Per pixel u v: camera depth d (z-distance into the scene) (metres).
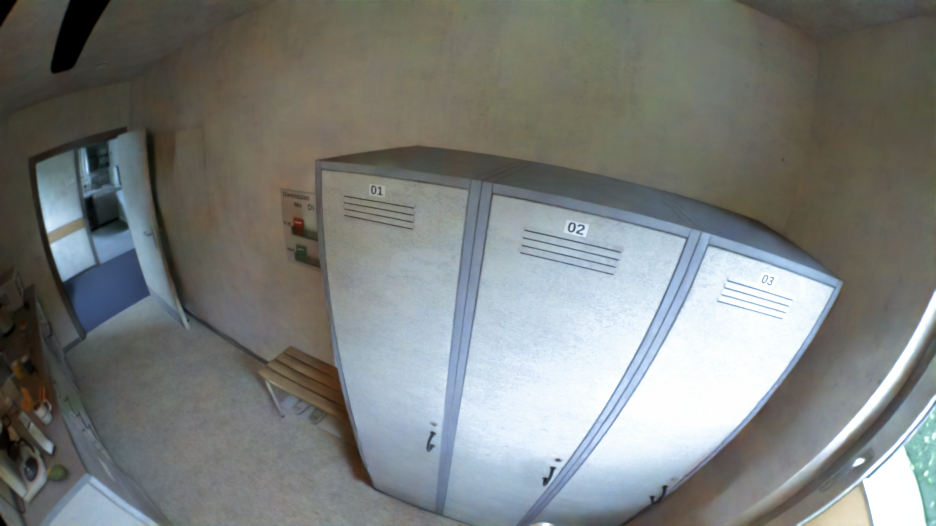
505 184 0.577
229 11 0.916
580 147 0.946
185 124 1.459
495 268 0.652
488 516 1.220
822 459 0.378
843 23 0.269
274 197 1.430
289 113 1.200
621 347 0.639
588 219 0.553
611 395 0.702
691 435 0.682
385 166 0.636
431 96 1.010
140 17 0.547
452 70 0.948
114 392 1.403
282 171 1.346
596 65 0.813
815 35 0.434
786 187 0.748
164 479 1.063
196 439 1.429
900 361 0.238
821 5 0.276
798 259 0.466
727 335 0.549
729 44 0.626
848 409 0.347
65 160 1.780
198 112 1.379
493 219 0.609
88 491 0.341
